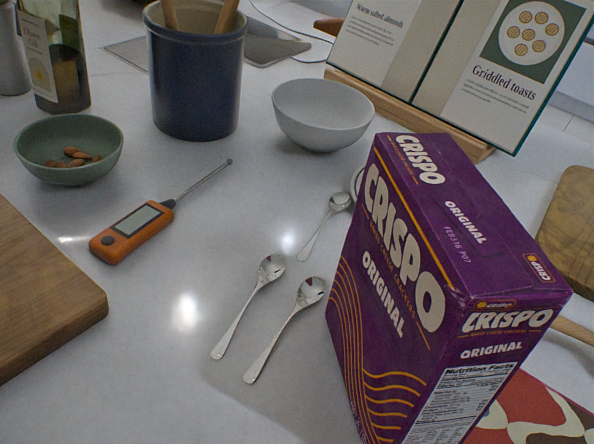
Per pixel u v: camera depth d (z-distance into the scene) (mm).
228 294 493
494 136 771
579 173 753
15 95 714
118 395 398
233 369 431
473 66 778
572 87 3136
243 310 470
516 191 720
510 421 433
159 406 397
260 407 409
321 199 636
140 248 523
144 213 536
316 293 509
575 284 565
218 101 660
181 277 501
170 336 447
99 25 948
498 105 764
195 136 682
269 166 675
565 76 3132
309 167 688
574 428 436
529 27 732
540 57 729
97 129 621
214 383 419
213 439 383
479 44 770
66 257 471
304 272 532
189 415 395
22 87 713
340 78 865
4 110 682
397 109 813
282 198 625
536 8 725
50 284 444
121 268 499
